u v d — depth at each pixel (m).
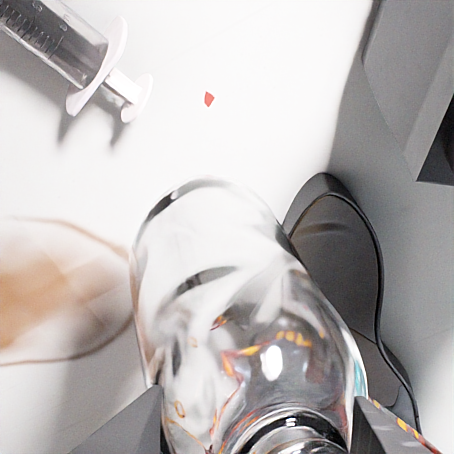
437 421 0.357
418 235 0.283
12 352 0.293
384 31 0.214
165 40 0.223
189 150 0.247
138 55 0.225
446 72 0.186
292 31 0.226
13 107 0.230
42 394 0.311
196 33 0.223
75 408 0.319
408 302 0.305
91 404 0.318
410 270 0.294
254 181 0.258
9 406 0.312
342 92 0.241
